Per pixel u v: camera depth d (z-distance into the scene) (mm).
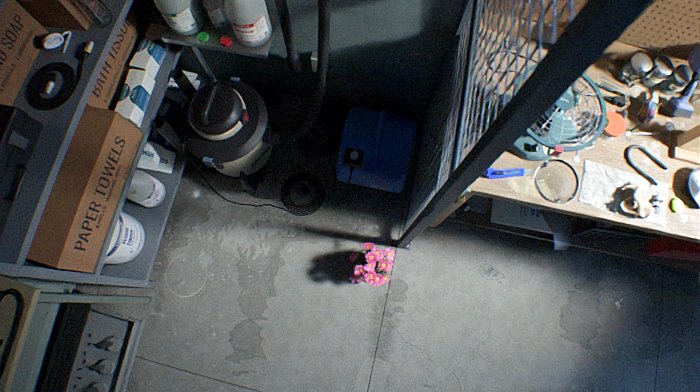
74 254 1440
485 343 1998
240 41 1630
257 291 2084
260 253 2137
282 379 1965
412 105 2179
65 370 1857
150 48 1748
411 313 2045
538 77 520
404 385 1951
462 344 1999
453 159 1073
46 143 1261
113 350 1910
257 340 2017
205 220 2188
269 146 2103
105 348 1936
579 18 418
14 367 1160
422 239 2146
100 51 1353
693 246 1682
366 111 1945
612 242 1879
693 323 1993
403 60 1801
